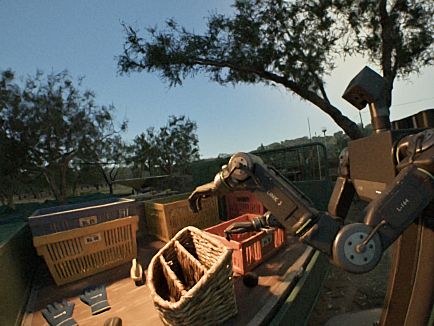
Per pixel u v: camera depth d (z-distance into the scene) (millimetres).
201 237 638
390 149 350
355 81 438
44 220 593
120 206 888
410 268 406
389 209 243
